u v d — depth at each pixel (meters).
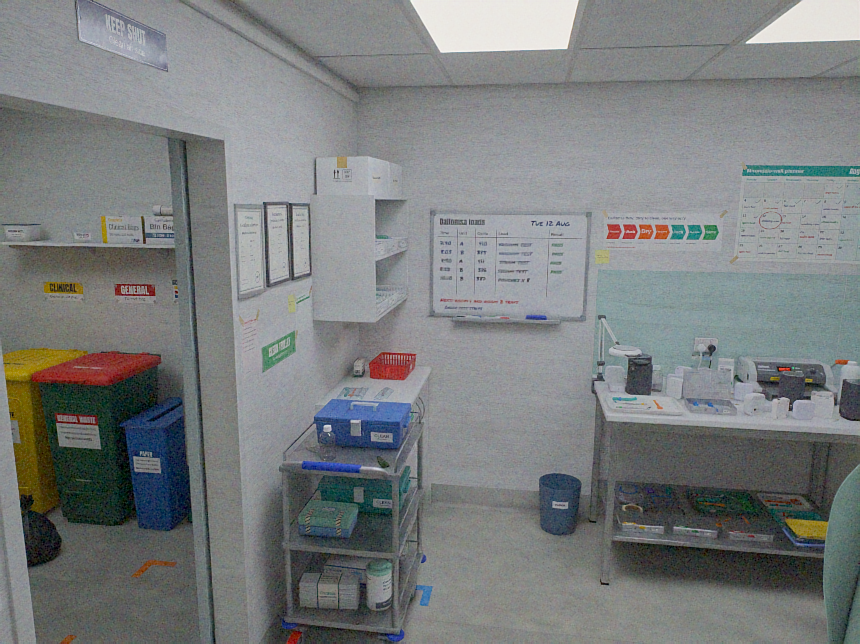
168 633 2.815
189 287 2.204
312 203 2.951
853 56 2.813
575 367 3.747
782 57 2.841
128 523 3.774
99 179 4.006
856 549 1.114
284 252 2.648
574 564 3.376
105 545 3.531
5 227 3.921
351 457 2.561
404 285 3.793
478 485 3.976
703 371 3.183
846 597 1.138
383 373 3.578
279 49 2.476
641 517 3.263
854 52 2.740
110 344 4.205
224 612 2.431
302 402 2.955
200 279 2.200
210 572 2.430
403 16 2.256
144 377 3.858
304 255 2.886
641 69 3.114
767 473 3.682
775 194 3.409
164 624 2.875
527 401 3.829
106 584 3.172
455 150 3.631
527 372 3.797
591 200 3.564
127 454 3.744
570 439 3.830
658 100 3.418
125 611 2.964
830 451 3.577
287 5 2.139
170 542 3.567
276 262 2.568
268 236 2.463
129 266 4.082
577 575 3.276
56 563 3.353
